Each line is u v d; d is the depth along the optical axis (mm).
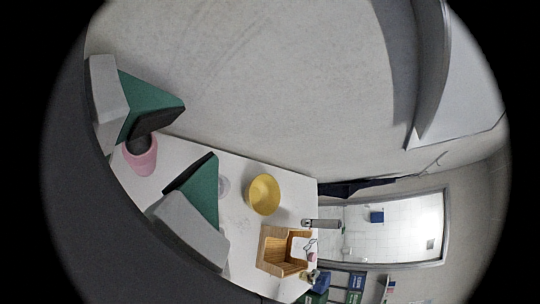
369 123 310
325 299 1313
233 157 488
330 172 872
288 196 683
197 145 393
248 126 356
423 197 2238
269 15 100
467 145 266
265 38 133
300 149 507
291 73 193
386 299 834
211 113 292
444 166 695
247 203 447
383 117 275
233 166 482
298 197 747
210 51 143
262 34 127
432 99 118
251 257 454
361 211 3395
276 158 611
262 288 447
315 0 76
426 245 1794
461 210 573
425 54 76
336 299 1359
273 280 500
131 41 73
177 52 130
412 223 2296
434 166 701
